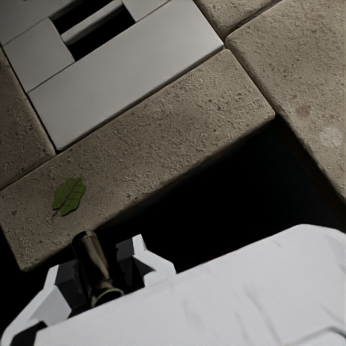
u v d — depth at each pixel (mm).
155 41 338
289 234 100
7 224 327
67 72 347
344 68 304
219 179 1146
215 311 79
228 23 329
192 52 330
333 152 293
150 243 1144
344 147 292
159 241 1141
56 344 82
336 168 290
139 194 312
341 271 80
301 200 483
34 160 335
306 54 312
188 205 1147
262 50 319
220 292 84
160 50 335
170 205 1074
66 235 316
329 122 298
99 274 121
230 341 70
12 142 342
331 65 306
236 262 94
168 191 595
